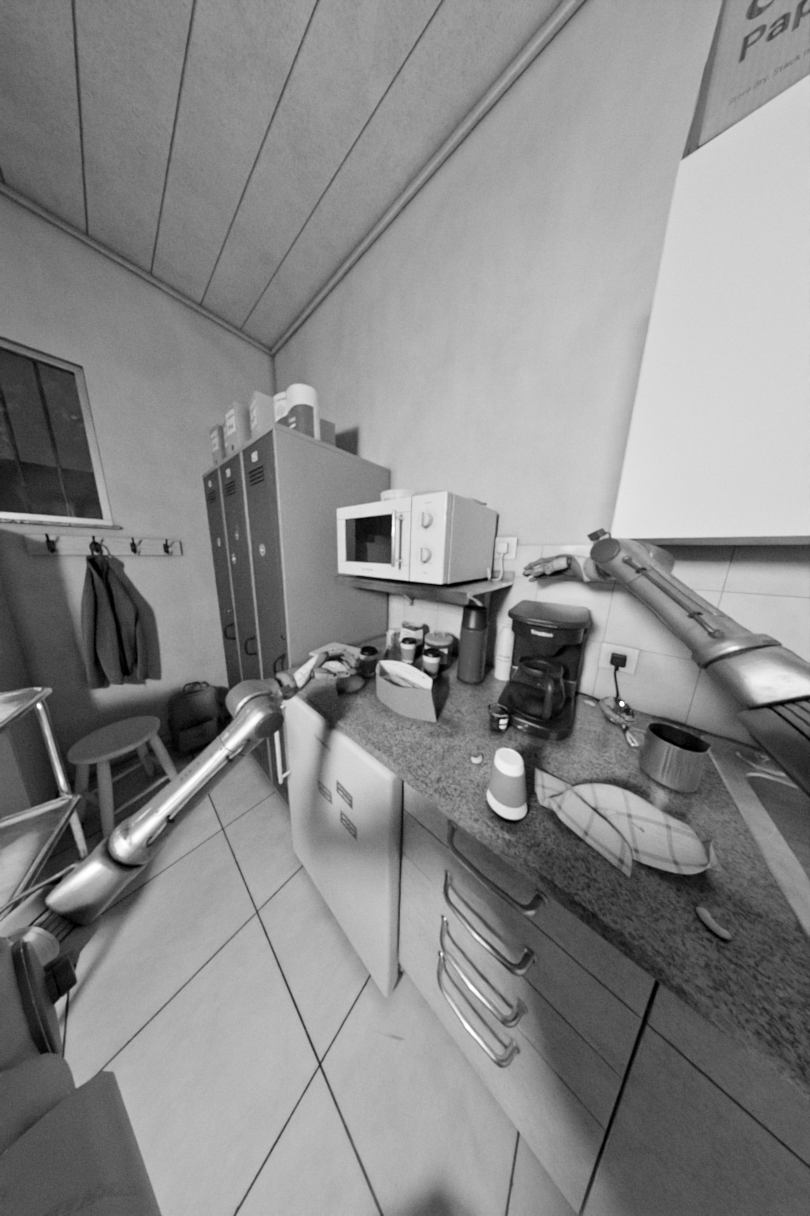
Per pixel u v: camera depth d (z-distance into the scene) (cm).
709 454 38.9
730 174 34.6
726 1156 28.3
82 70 71.9
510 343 80.1
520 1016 42.3
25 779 93.2
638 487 44.5
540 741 58.3
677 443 40.9
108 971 72.9
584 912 31.0
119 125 81.2
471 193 81.6
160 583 145.8
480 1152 51.9
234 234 108.5
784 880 33.6
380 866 60.0
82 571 123.3
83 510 281.9
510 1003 45.2
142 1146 51.7
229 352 155.2
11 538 107.4
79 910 29.9
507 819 39.8
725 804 44.2
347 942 79.4
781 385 34.2
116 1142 9.0
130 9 63.6
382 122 79.4
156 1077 58.5
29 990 11.4
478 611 78.0
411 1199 48.0
